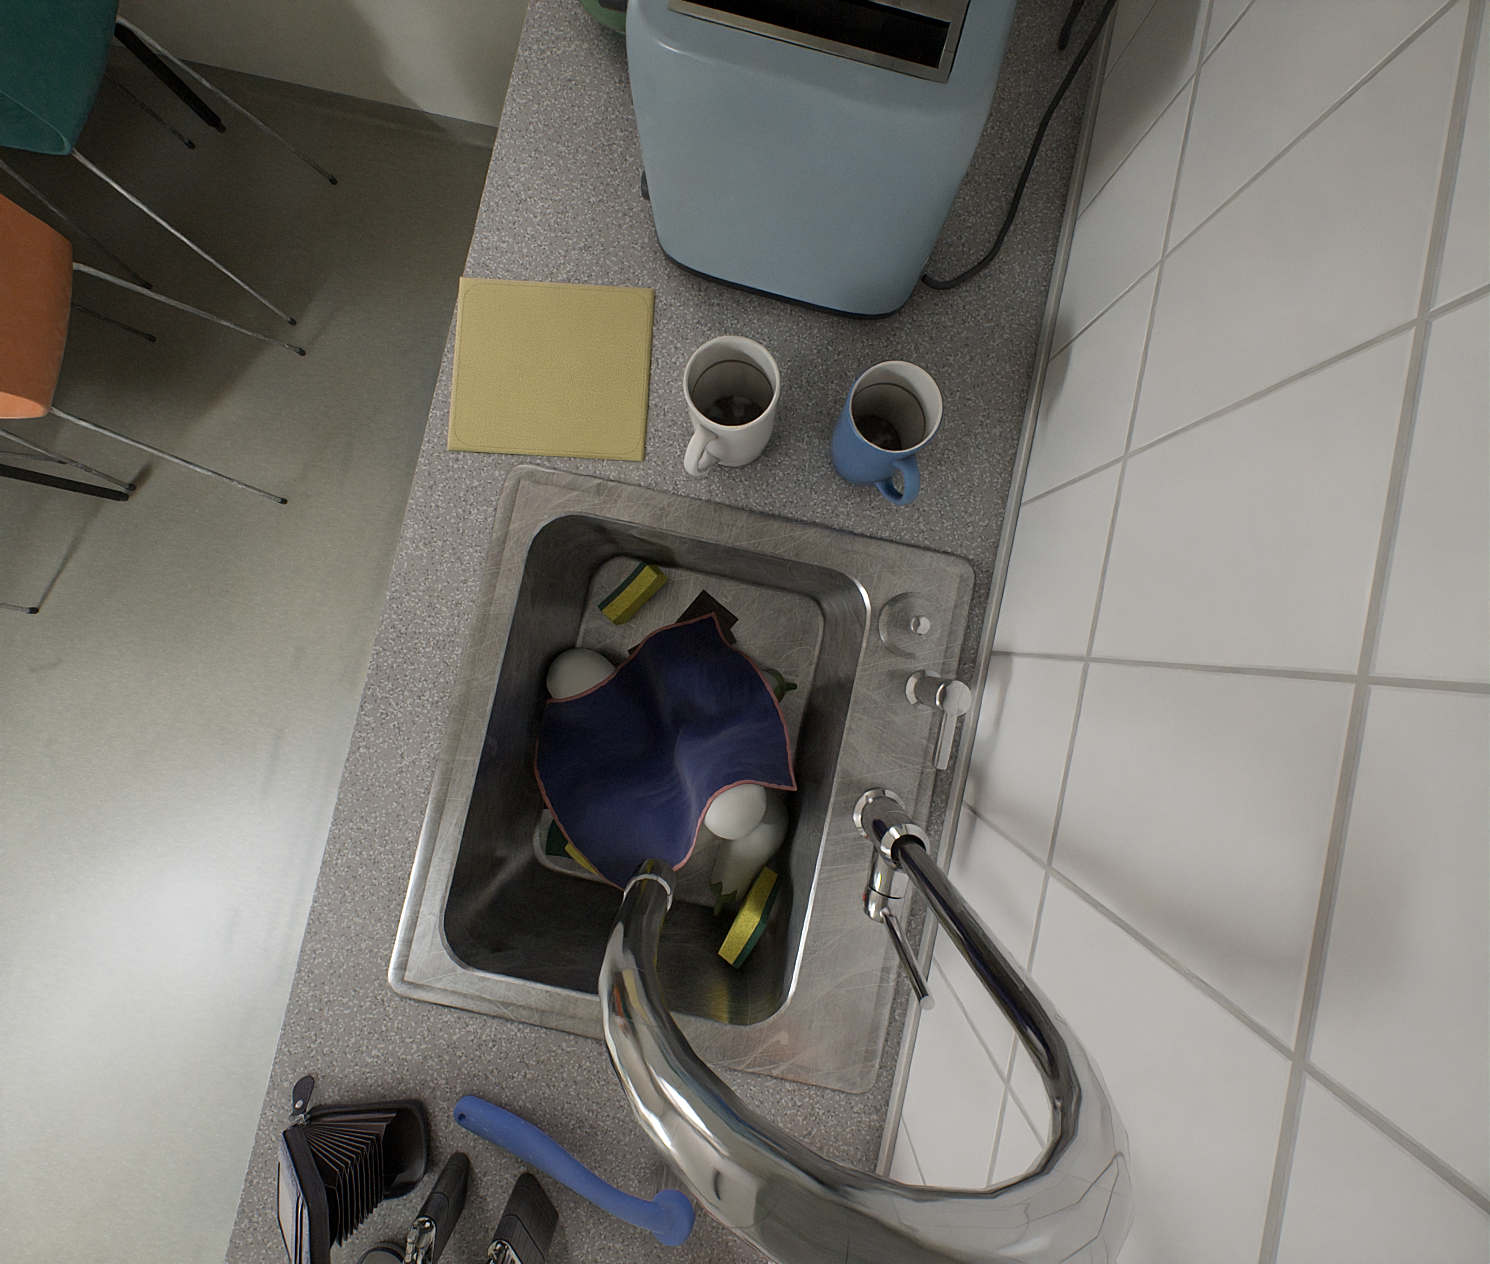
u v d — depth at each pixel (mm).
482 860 518
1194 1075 216
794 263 429
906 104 299
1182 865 241
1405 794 170
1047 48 500
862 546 477
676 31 299
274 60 1315
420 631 474
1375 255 214
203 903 1349
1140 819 270
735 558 528
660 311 487
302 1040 460
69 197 1416
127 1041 1334
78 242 1412
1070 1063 183
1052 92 498
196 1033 1336
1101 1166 144
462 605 476
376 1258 440
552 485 478
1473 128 190
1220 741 236
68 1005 1337
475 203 1425
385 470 1395
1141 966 251
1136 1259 224
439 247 1419
